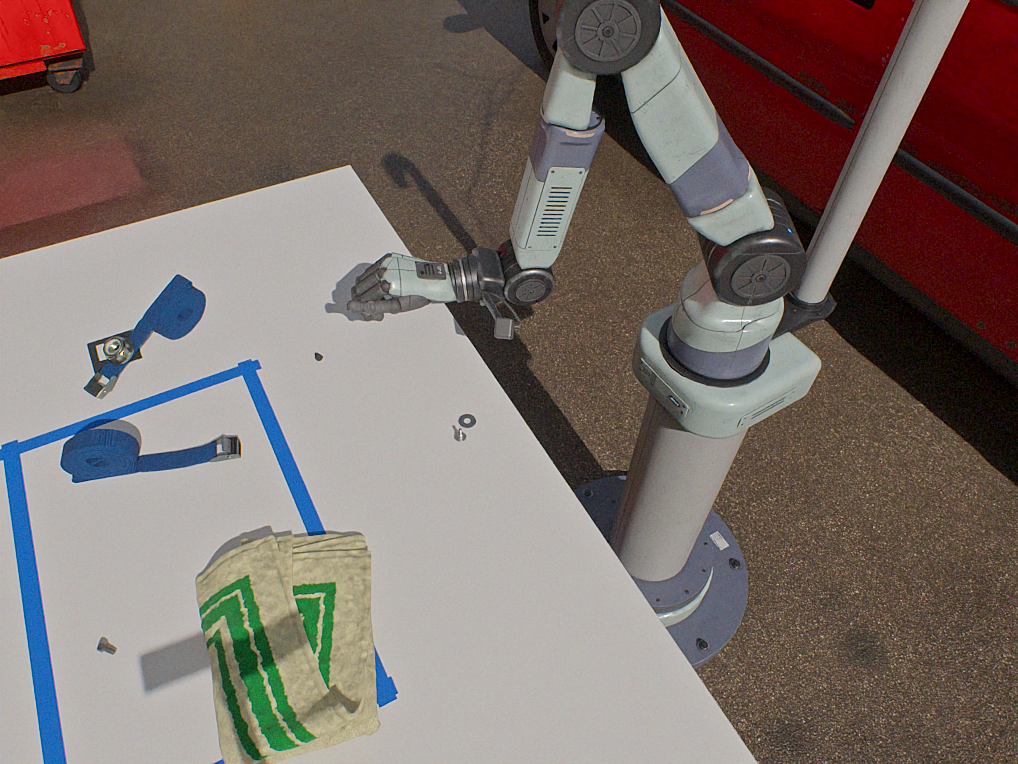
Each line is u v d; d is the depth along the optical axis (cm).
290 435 99.3
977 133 165.8
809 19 192.0
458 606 84.8
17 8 269.1
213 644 79.0
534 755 75.1
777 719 154.0
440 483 95.1
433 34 340.8
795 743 151.2
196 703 77.4
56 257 120.5
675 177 85.4
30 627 82.0
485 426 101.1
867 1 181.1
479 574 87.4
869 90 185.2
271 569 83.7
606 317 227.4
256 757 70.9
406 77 315.7
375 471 96.1
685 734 76.7
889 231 196.4
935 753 150.6
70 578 85.8
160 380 104.8
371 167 273.9
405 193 264.4
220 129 287.3
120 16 344.5
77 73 297.2
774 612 168.7
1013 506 188.1
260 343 109.7
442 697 78.4
